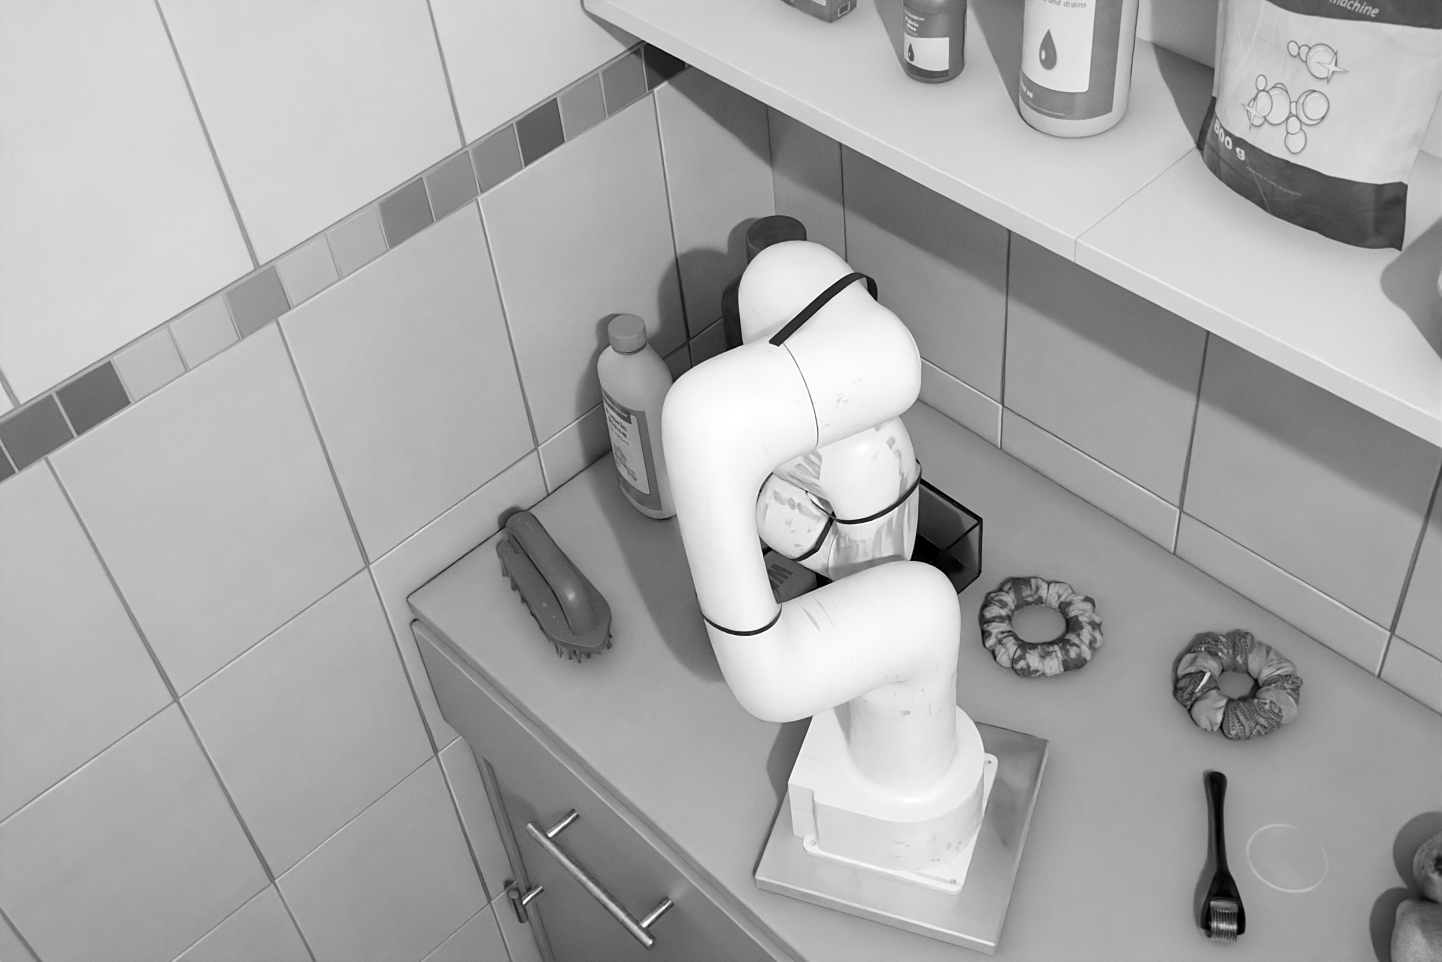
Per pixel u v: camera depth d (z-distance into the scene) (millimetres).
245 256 1305
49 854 1471
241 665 1520
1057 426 1586
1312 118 1028
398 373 1477
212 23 1190
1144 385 1463
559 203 1513
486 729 1626
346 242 1366
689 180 1621
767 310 1131
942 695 1222
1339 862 1330
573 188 1517
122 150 1190
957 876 1327
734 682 1157
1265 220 1096
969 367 1638
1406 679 1425
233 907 1678
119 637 1405
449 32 1336
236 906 1681
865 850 1328
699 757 1453
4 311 1188
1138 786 1392
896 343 1075
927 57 1221
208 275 1290
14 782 1404
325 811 1705
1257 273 1062
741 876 1371
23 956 1511
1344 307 1033
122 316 1255
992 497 1625
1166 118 1181
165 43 1173
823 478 1212
